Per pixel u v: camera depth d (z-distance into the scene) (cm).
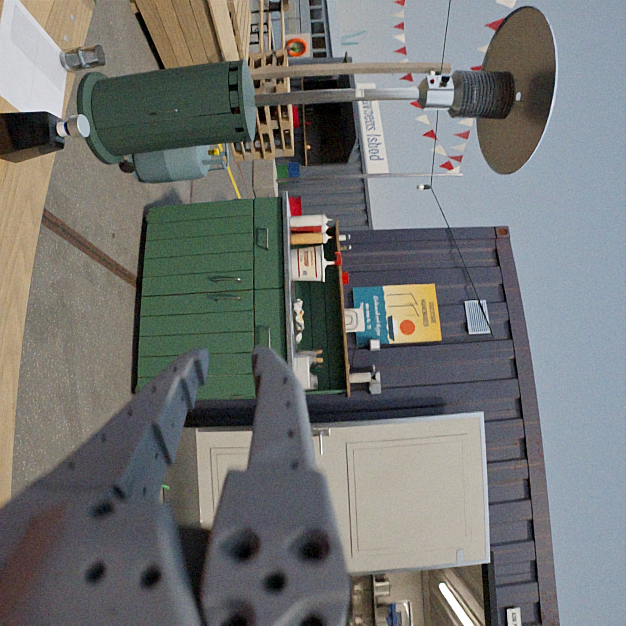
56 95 75.9
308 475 6.3
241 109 158.9
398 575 483.1
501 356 254.3
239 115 161.0
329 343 254.8
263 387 10.1
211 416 250.0
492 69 188.6
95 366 166.7
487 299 265.9
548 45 139.1
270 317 204.8
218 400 251.9
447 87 163.8
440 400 248.6
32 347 124.9
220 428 233.6
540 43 145.1
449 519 222.0
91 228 167.5
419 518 222.6
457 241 274.9
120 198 196.4
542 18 139.2
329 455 230.2
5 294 62.2
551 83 141.0
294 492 5.9
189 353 11.7
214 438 232.8
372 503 224.7
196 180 341.5
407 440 230.2
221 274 211.2
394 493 225.4
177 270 212.4
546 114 147.3
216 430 233.4
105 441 8.2
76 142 153.5
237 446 231.9
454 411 248.4
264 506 5.6
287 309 203.5
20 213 66.2
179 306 207.4
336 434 232.0
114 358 185.0
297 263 228.6
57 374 138.3
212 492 227.8
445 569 407.3
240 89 154.8
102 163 176.6
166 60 239.1
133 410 9.2
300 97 170.8
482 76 161.4
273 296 207.5
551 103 142.3
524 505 230.4
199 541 5.7
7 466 59.3
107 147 169.4
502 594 217.4
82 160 158.8
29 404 121.0
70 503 5.5
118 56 188.1
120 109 156.4
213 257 213.7
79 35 83.3
